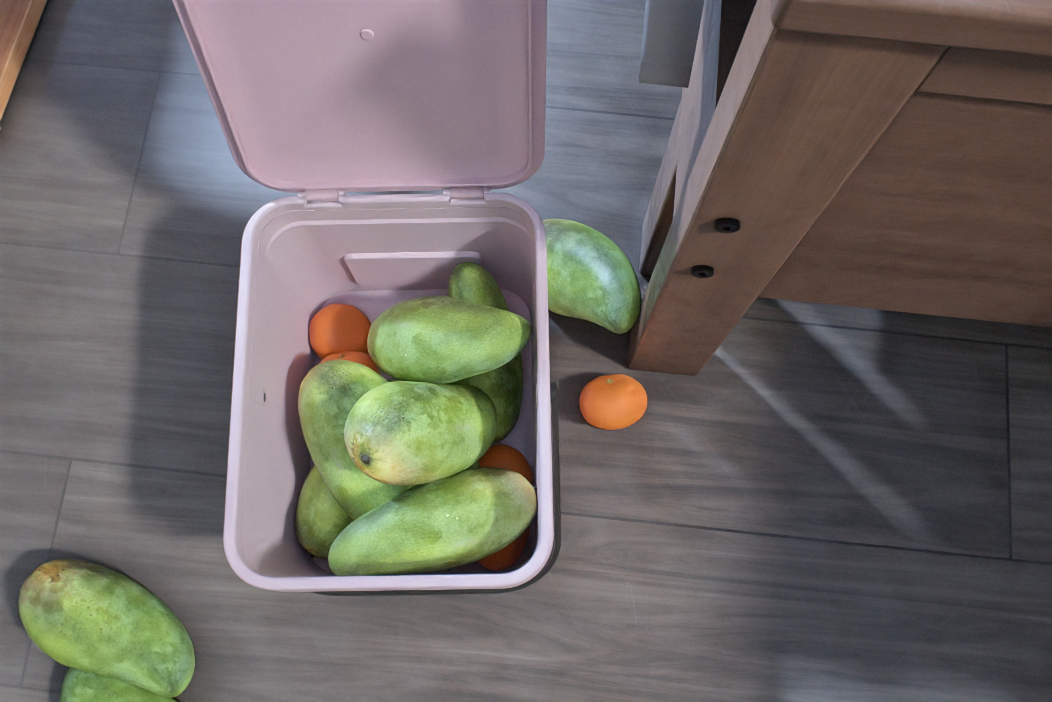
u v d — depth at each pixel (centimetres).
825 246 50.5
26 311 80.8
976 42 30.0
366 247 70.3
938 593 74.5
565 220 76.8
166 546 75.7
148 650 68.9
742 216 46.4
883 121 36.3
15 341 80.1
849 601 74.4
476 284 71.0
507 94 56.4
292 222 65.7
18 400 78.8
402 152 60.6
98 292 81.2
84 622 68.2
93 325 80.4
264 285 64.7
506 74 55.1
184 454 77.6
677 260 53.3
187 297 81.0
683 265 53.9
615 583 74.8
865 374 79.1
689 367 76.3
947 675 73.0
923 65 32.4
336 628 74.0
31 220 82.9
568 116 85.3
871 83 33.9
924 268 52.0
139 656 68.6
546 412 59.0
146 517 76.3
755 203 44.8
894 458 77.3
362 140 59.6
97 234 82.6
